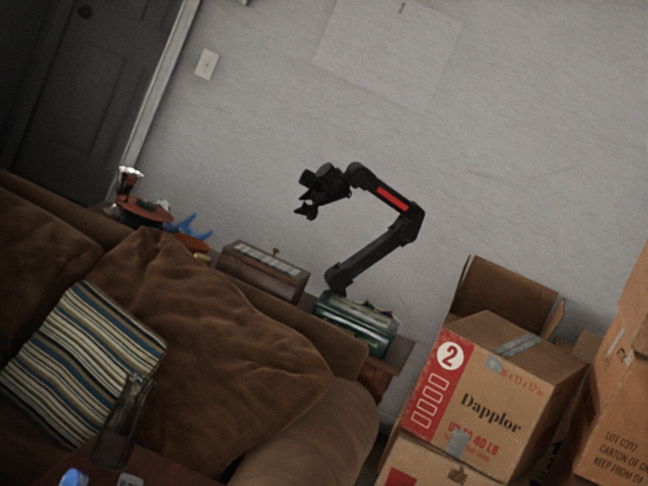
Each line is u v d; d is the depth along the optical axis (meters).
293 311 3.923
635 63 5.456
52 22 6.849
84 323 3.421
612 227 5.583
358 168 4.122
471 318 3.855
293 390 3.455
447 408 3.668
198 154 5.652
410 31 5.497
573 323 5.668
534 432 3.629
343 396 3.742
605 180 5.550
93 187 7.008
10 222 3.683
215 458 3.382
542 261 5.630
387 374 4.069
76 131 6.963
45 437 3.389
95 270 3.718
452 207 5.616
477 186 5.592
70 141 6.974
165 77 5.582
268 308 3.900
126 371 3.350
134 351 3.363
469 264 5.654
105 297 3.486
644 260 3.880
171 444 3.391
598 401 3.673
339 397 3.719
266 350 3.509
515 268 5.644
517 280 5.577
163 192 5.692
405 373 5.760
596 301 5.644
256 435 3.408
